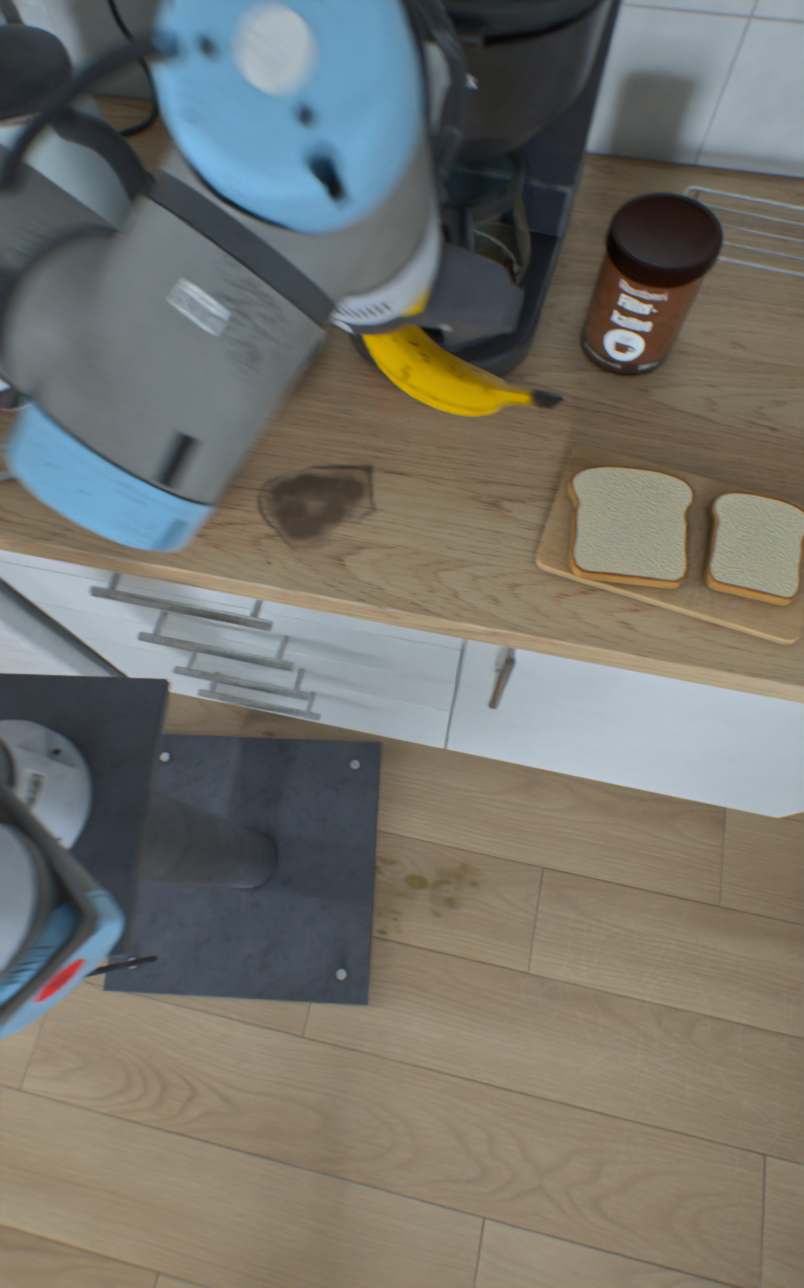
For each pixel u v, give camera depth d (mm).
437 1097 1284
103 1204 1240
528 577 652
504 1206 1224
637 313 651
